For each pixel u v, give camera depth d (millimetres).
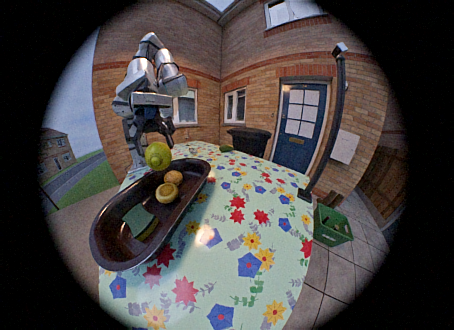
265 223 163
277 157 1632
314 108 783
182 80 212
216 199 238
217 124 2414
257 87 1238
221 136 2583
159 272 59
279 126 1372
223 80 1720
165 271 64
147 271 51
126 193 137
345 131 414
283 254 92
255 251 109
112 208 92
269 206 209
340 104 70
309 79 588
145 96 91
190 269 78
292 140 1283
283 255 91
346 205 580
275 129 1392
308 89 705
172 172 278
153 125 157
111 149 803
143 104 95
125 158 1065
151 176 223
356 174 397
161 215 164
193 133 2014
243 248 117
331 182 760
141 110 124
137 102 83
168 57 162
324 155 146
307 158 1143
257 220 173
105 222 61
